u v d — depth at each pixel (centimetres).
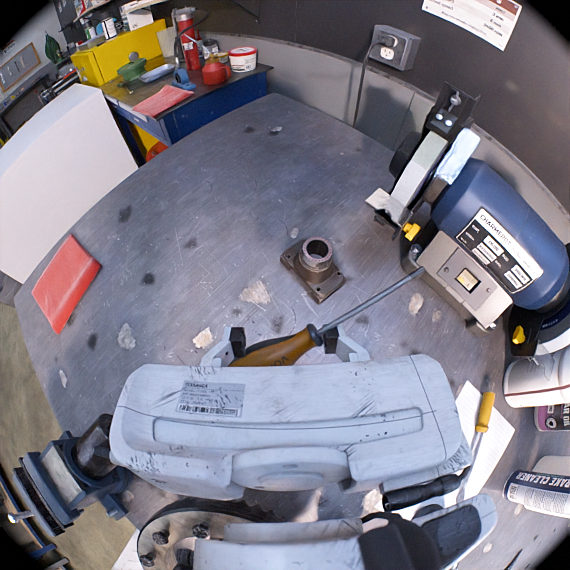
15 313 123.1
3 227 65.5
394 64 43.5
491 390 33.7
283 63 69.3
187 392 13.0
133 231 43.5
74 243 41.7
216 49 74.4
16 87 153.1
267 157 50.8
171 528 16.7
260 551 5.0
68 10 85.8
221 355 17.2
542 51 15.2
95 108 75.4
